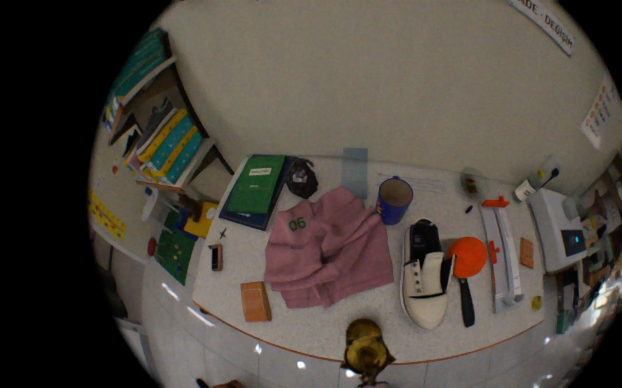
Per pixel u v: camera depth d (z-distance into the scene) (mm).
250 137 508
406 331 313
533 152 406
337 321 323
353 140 512
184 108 311
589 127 177
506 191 538
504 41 169
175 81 214
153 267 804
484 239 435
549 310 790
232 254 380
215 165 652
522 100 276
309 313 328
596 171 288
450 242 431
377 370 115
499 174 543
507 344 733
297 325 309
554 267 313
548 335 622
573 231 330
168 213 1198
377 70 317
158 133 241
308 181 444
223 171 695
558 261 300
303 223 429
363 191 506
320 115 437
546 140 342
